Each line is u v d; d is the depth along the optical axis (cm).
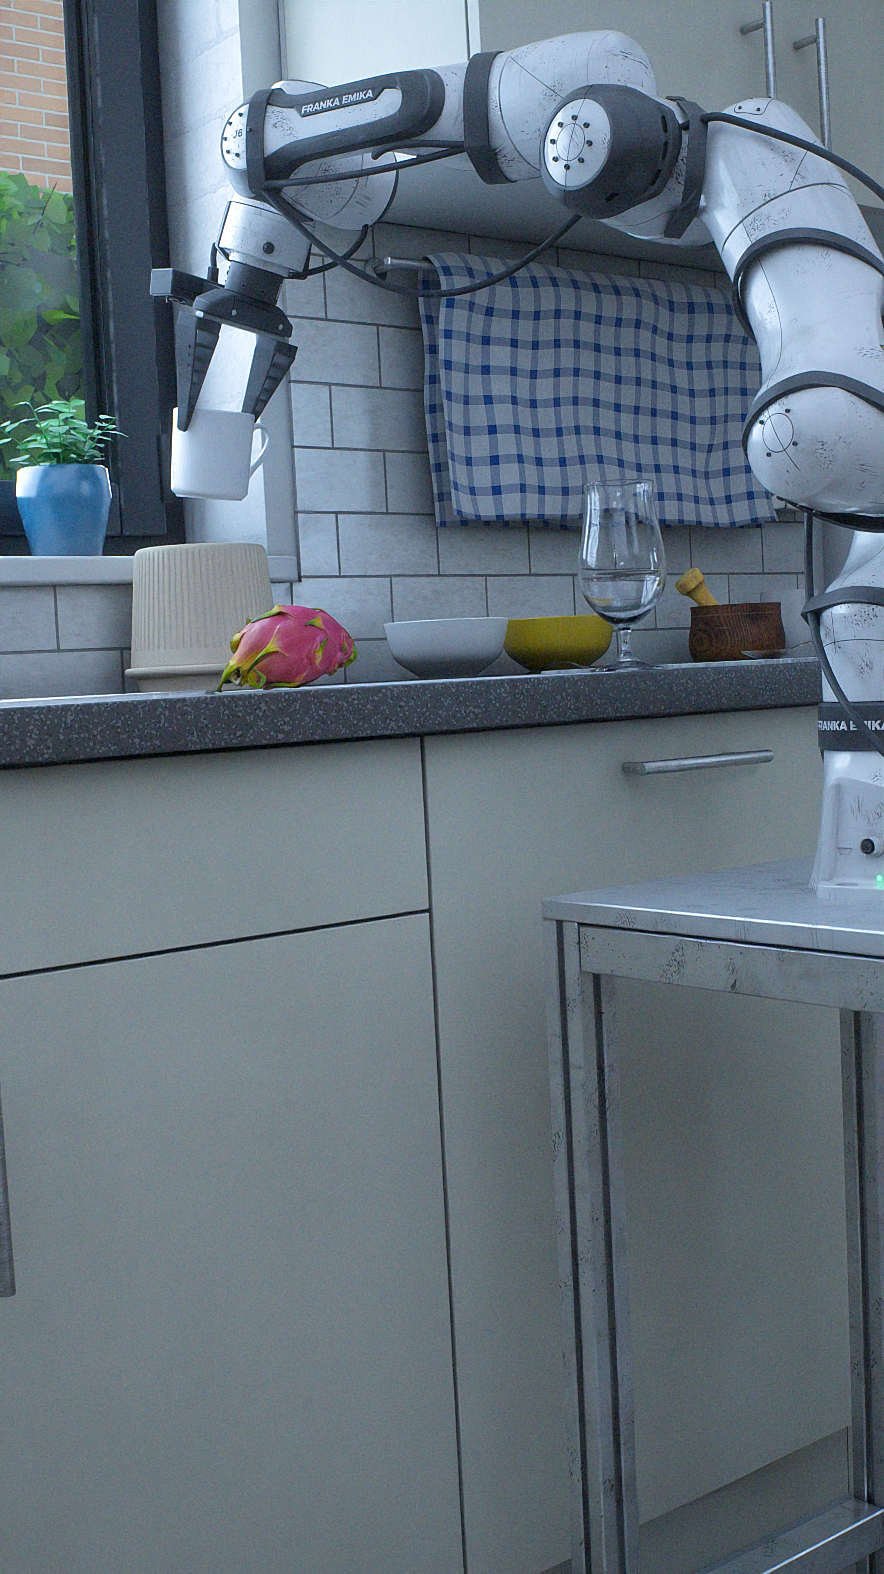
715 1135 167.5
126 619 193.4
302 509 207.6
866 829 129.8
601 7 188.9
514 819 151.1
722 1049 167.9
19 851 122.8
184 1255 131.5
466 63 155.4
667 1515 173.8
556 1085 138.8
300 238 179.0
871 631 129.7
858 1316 162.2
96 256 210.8
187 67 210.8
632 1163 160.6
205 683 181.6
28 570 184.7
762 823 170.8
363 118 157.3
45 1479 124.6
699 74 198.5
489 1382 150.4
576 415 224.1
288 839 136.8
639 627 242.4
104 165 208.4
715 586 251.7
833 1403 179.4
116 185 209.4
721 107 200.8
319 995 138.8
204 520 215.5
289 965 137.0
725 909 127.0
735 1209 169.4
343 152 160.1
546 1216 154.2
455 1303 147.9
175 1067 130.8
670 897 135.0
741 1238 170.1
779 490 127.5
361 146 158.6
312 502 208.4
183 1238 131.5
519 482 217.5
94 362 212.1
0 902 122.0
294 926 137.2
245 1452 135.1
